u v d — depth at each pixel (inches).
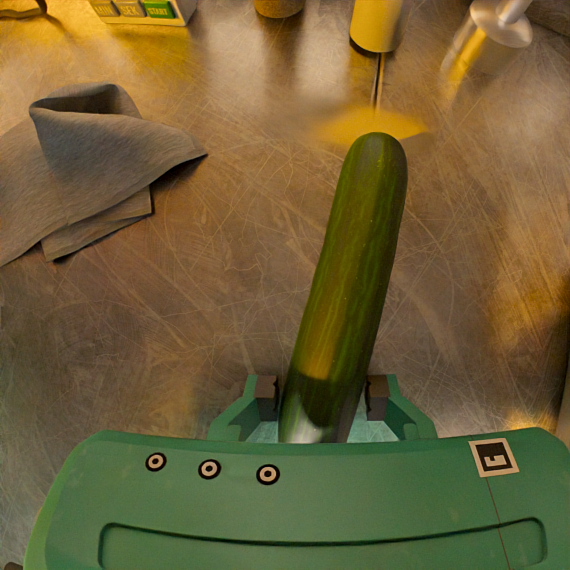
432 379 7.42
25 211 6.40
